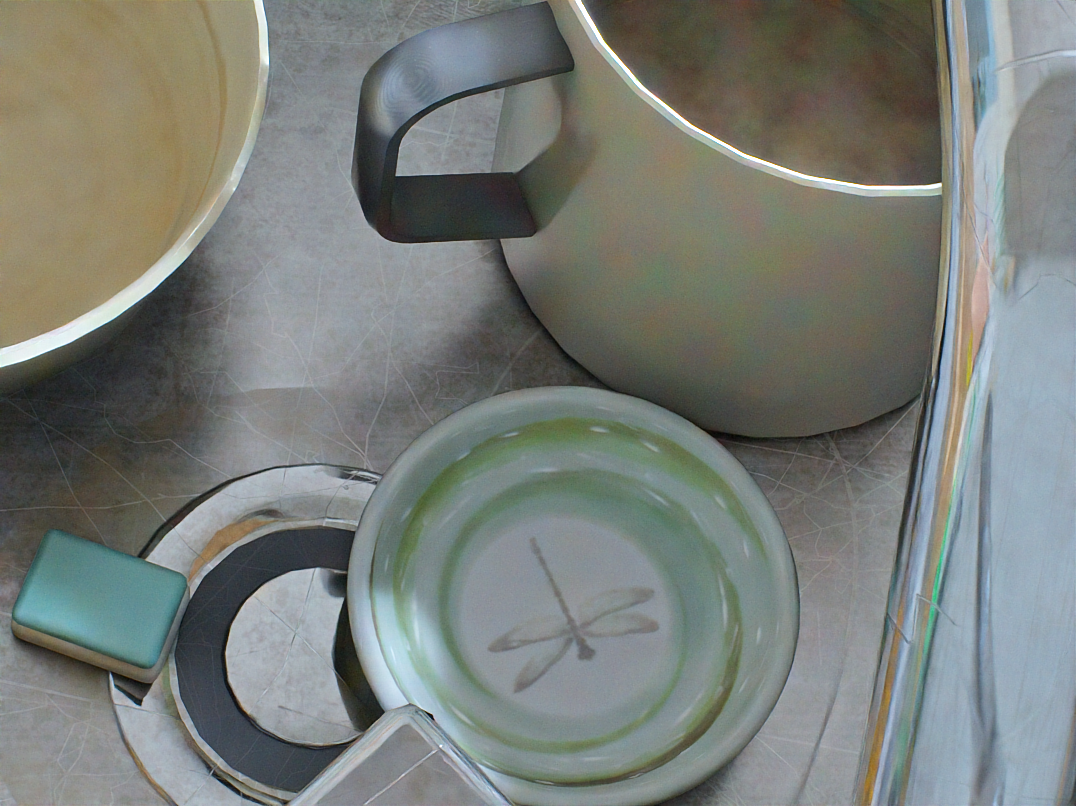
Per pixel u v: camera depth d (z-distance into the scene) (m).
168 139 0.626
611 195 0.568
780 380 0.605
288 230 0.647
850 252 0.551
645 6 0.679
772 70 0.675
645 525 0.615
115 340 0.630
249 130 0.575
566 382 0.639
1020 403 0.272
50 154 0.633
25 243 0.623
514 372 0.638
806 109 0.672
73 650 0.589
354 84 0.665
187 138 0.620
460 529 0.609
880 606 0.624
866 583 0.626
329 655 0.601
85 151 0.634
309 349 0.635
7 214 0.626
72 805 0.583
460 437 0.606
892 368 0.610
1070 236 0.268
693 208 0.551
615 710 0.597
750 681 0.593
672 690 0.600
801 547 0.628
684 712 0.596
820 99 0.673
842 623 0.622
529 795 0.571
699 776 0.577
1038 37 0.272
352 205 0.652
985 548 0.279
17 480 0.613
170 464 0.619
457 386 0.635
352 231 0.649
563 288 0.616
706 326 0.589
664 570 0.612
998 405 0.273
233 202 0.648
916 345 0.604
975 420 0.275
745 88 0.672
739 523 0.609
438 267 0.647
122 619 0.587
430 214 0.597
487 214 0.606
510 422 0.610
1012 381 0.272
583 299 0.611
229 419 0.625
